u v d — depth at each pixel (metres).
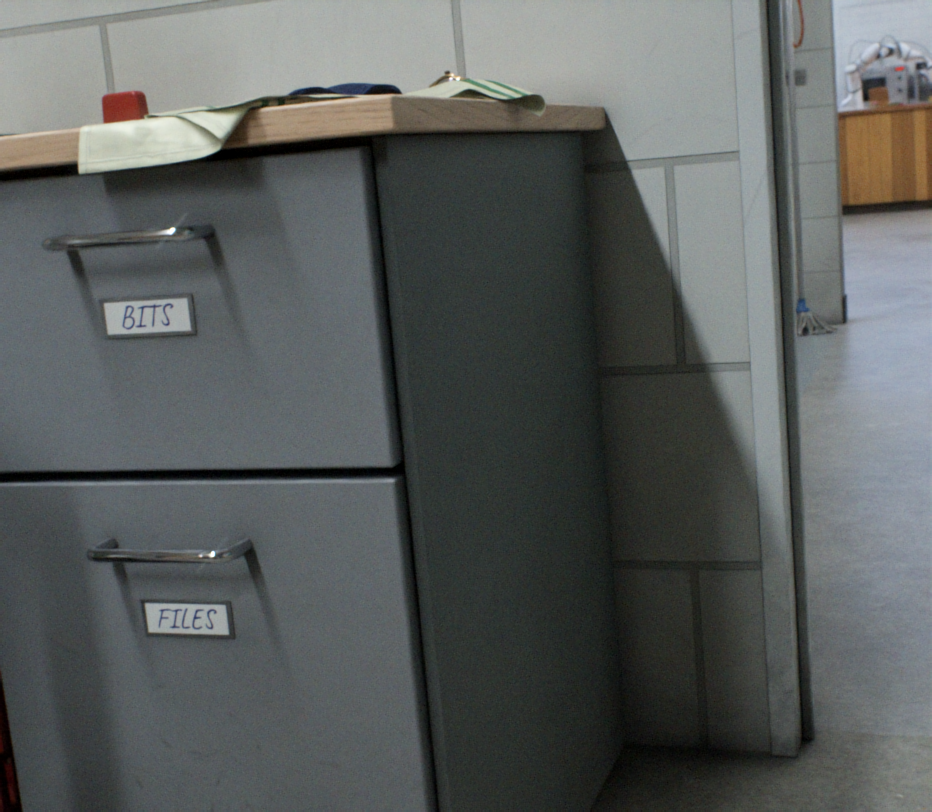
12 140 1.022
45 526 1.101
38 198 1.041
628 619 1.588
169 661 1.089
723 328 1.485
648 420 1.532
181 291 1.018
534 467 1.273
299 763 1.069
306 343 0.994
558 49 1.481
